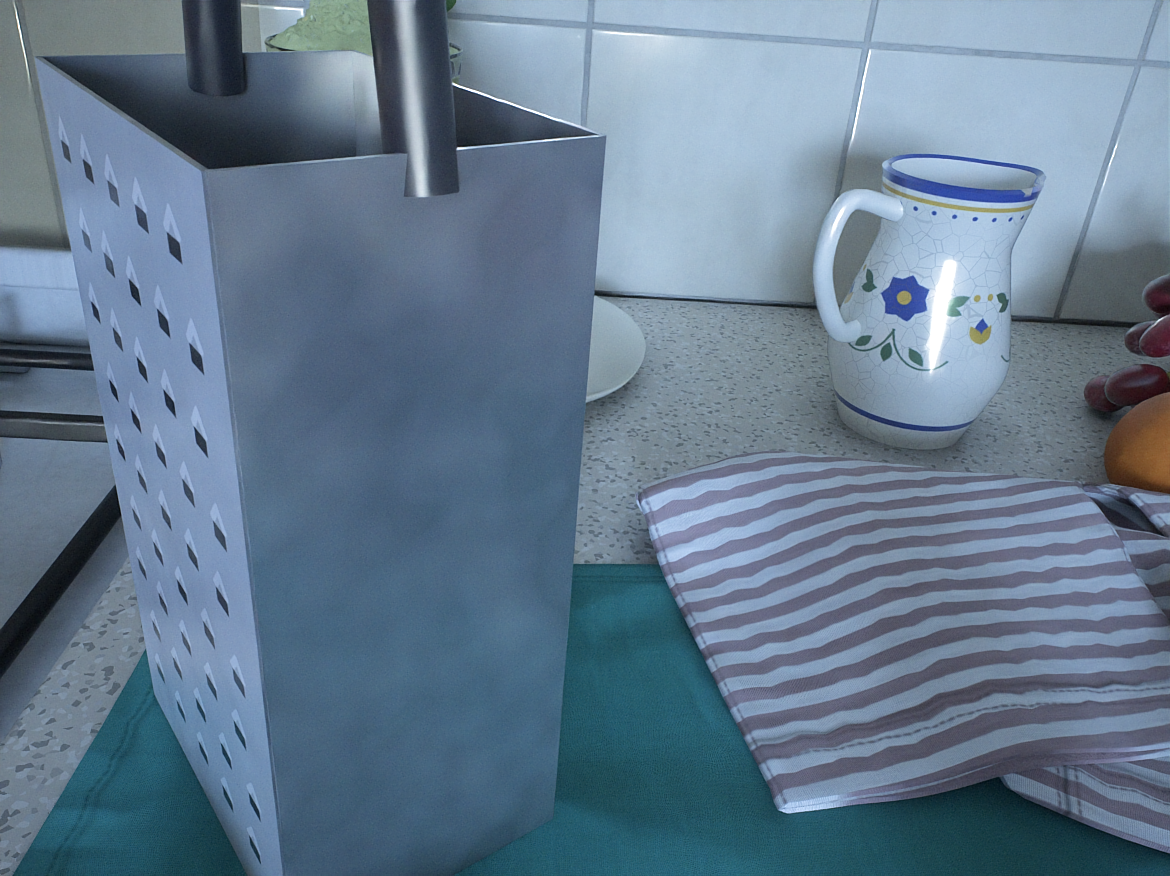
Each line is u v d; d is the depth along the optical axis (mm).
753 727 286
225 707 210
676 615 335
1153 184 580
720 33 539
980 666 299
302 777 195
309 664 183
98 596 389
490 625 210
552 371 190
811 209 585
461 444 183
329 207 147
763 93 553
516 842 250
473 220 164
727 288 609
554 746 243
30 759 265
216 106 228
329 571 177
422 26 146
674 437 450
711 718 293
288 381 156
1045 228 592
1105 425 491
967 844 260
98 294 210
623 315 538
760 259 600
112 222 184
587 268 184
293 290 150
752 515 364
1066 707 291
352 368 162
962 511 366
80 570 389
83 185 196
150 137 150
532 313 180
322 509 170
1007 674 298
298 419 160
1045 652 310
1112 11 535
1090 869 255
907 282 423
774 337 565
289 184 142
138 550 249
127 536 257
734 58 544
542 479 201
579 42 540
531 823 252
